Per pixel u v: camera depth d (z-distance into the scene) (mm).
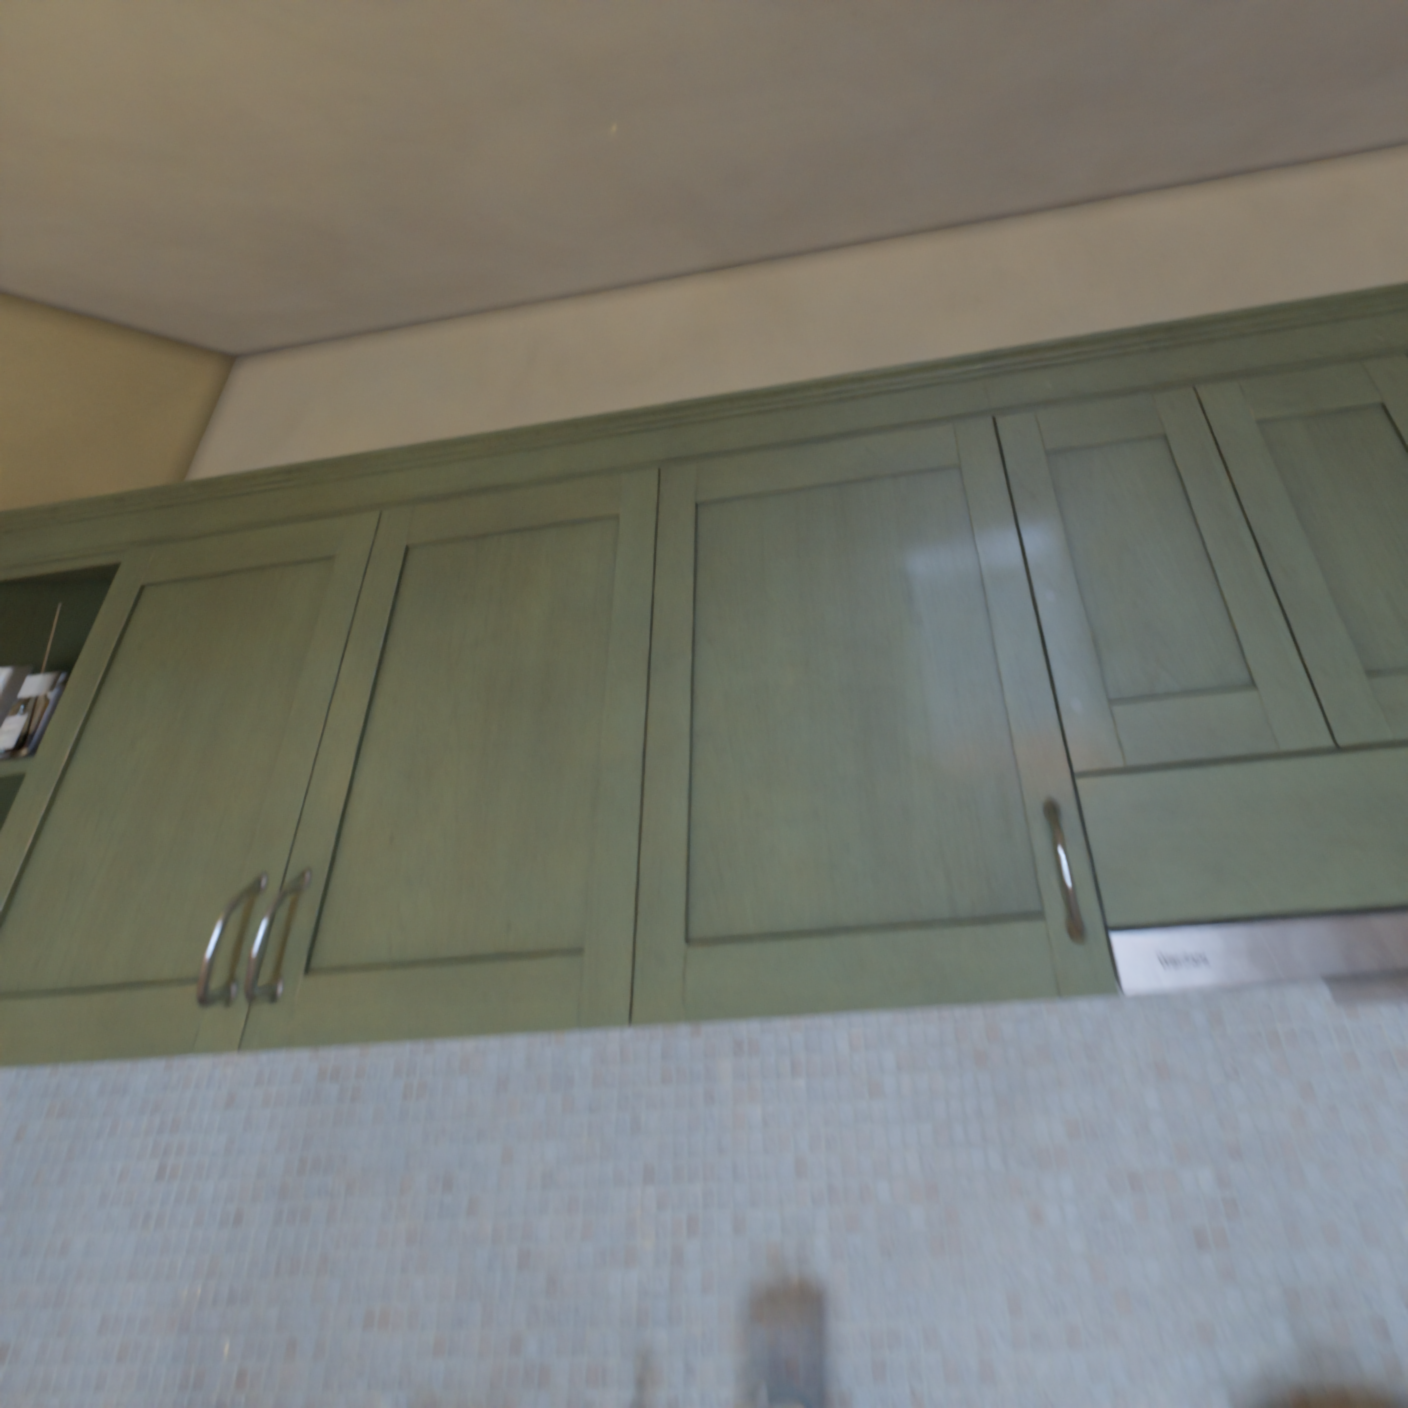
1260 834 640
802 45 908
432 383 1487
